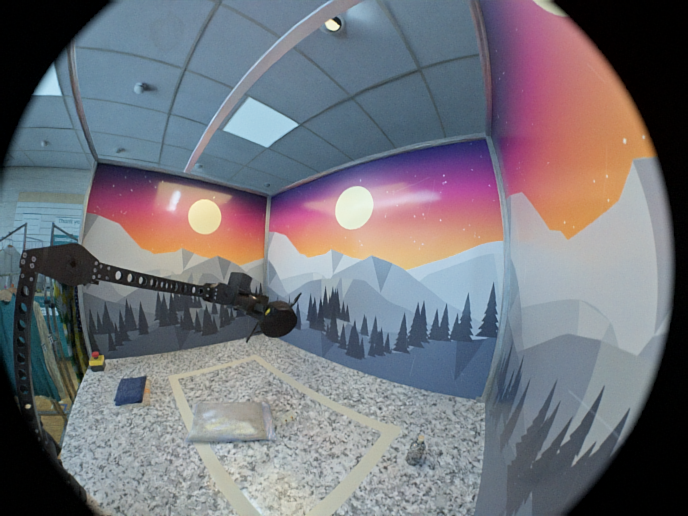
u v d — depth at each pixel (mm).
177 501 114
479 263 533
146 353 656
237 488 207
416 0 314
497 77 199
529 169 226
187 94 914
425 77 882
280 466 299
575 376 79
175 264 826
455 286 585
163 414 355
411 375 664
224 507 148
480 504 109
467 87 846
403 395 608
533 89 106
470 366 523
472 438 320
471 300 547
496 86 229
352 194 863
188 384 556
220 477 223
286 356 957
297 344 1089
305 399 602
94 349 422
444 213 610
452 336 580
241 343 1063
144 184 649
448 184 594
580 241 104
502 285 479
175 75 685
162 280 320
